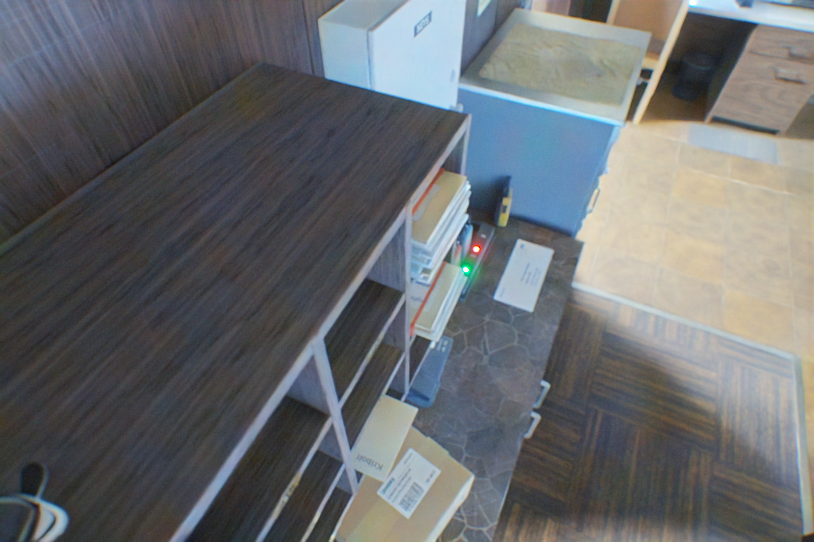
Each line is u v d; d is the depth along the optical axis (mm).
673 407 2036
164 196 404
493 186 1466
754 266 2556
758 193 2943
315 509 460
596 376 2131
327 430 403
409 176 422
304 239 372
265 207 395
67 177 399
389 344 579
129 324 320
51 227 379
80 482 254
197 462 261
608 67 1326
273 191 408
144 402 284
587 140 1231
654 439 1947
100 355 304
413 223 472
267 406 284
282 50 594
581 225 1429
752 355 2202
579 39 1438
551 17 1544
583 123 1204
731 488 1824
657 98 3661
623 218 2795
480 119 1323
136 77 427
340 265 354
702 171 3082
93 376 295
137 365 300
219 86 520
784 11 2913
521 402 1093
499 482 979
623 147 3249
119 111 423
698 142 3282
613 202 2886
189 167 429
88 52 382
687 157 3178
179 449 266
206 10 471
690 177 3042
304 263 355
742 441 1942
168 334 315
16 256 359
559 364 2169
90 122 402
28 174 371
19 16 331
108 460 262
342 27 629
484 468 997
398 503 832
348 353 439
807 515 1762
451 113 488
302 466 376
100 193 406
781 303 2396
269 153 443
